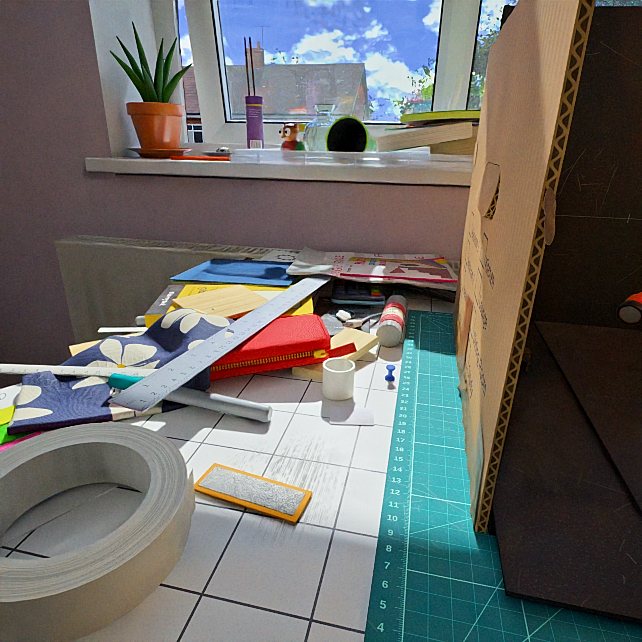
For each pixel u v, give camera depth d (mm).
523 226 193
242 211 820
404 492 257
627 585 197
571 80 154
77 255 828
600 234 450
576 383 359
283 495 253
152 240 845
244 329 397
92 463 252
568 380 364
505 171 256
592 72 404
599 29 392
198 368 329
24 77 819
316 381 381
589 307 478
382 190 752
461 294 442
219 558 218
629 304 331
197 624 188
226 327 399
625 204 436
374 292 547
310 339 378
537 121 188
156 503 210
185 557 218
